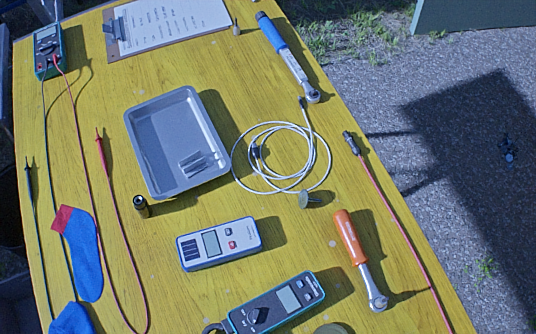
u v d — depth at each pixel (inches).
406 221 31.61
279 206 32.42
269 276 29.72
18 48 42.20
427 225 65.78
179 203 32.61
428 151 72.70
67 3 95.86
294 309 27.17
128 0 45.18
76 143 35.50
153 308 28.51
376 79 80.92
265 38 41.32
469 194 68.33
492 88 80.23
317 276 29.66
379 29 85.57
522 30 90.11
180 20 42.77
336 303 28.64
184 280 29.58
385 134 74.53
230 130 35.90
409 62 83.32
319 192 32.96
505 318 57.23
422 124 75.53
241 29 42.04
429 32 86.85
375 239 30.96
